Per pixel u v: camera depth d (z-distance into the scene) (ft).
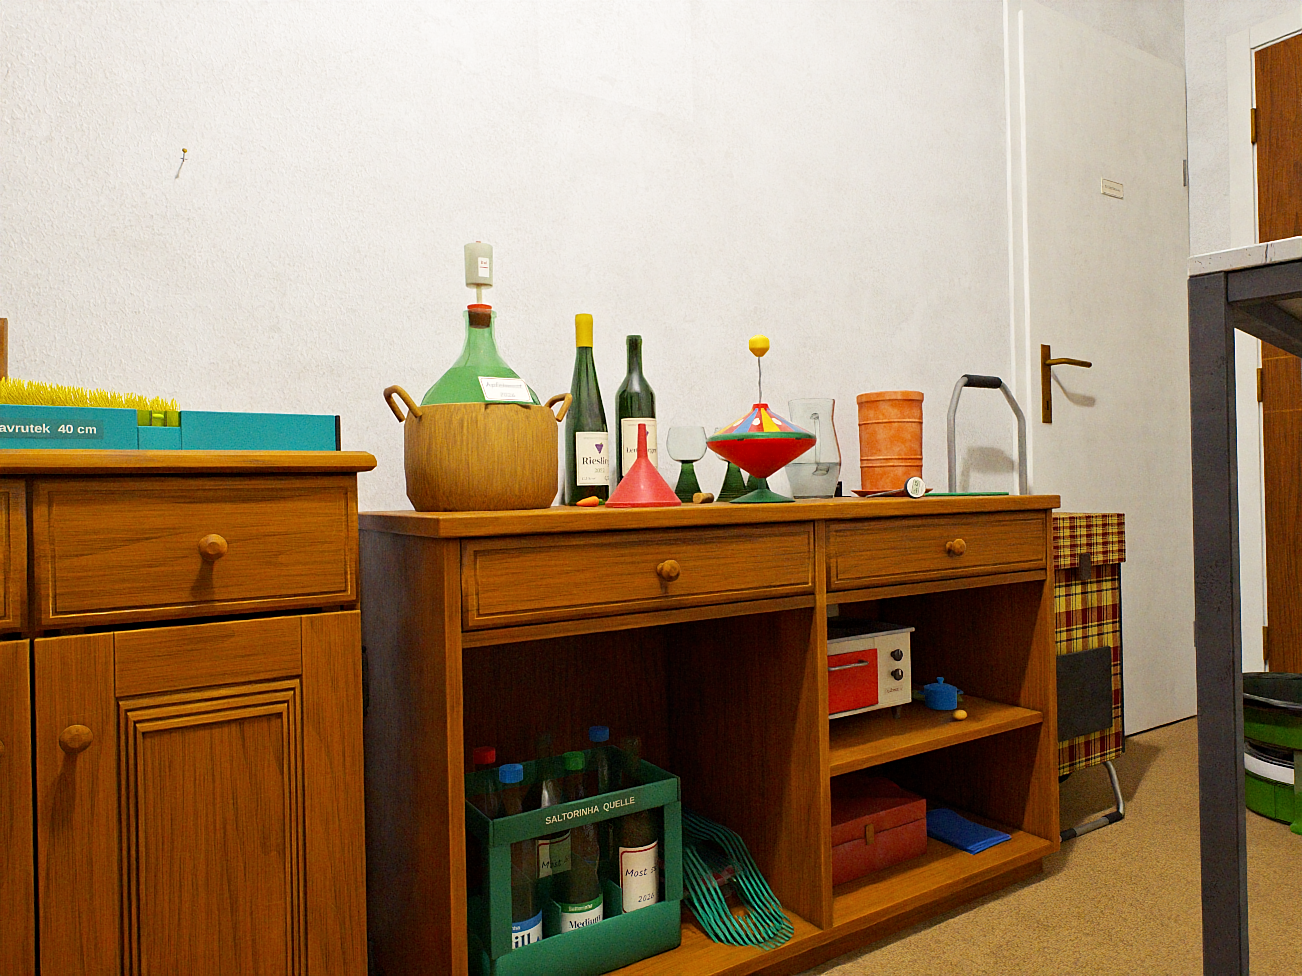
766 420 4.513
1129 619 8.240
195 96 4.182
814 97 6.312
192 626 3.184
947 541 4.830
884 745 4.754
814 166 6.303
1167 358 8.665
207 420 3.399
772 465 4.555
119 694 3.060
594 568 3.650
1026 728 5.475
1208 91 8.912
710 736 5.114
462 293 4.879
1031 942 4.606
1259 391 8.482
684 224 5.688
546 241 5.159
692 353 5.708
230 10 4.269
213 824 3.184
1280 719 6.036
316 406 4.457
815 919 4.371
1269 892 5.106
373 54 4.635
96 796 3.019
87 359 3.936
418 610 3.603
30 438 3.067
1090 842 5.863
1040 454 7.541
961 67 7.186
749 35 5.999
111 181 3.995
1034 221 7.542
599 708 5.215
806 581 4.275
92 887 3.009
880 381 6.632
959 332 7.126
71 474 3.051
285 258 4.388
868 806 5.091
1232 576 2.105
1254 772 6.316
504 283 5.013
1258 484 8.533
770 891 4.519
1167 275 8.686
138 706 3.080
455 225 4.863
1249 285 2.073
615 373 5.397
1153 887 5.198
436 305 4.798
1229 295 2.102
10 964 2.886
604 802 3.977
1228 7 8.742
